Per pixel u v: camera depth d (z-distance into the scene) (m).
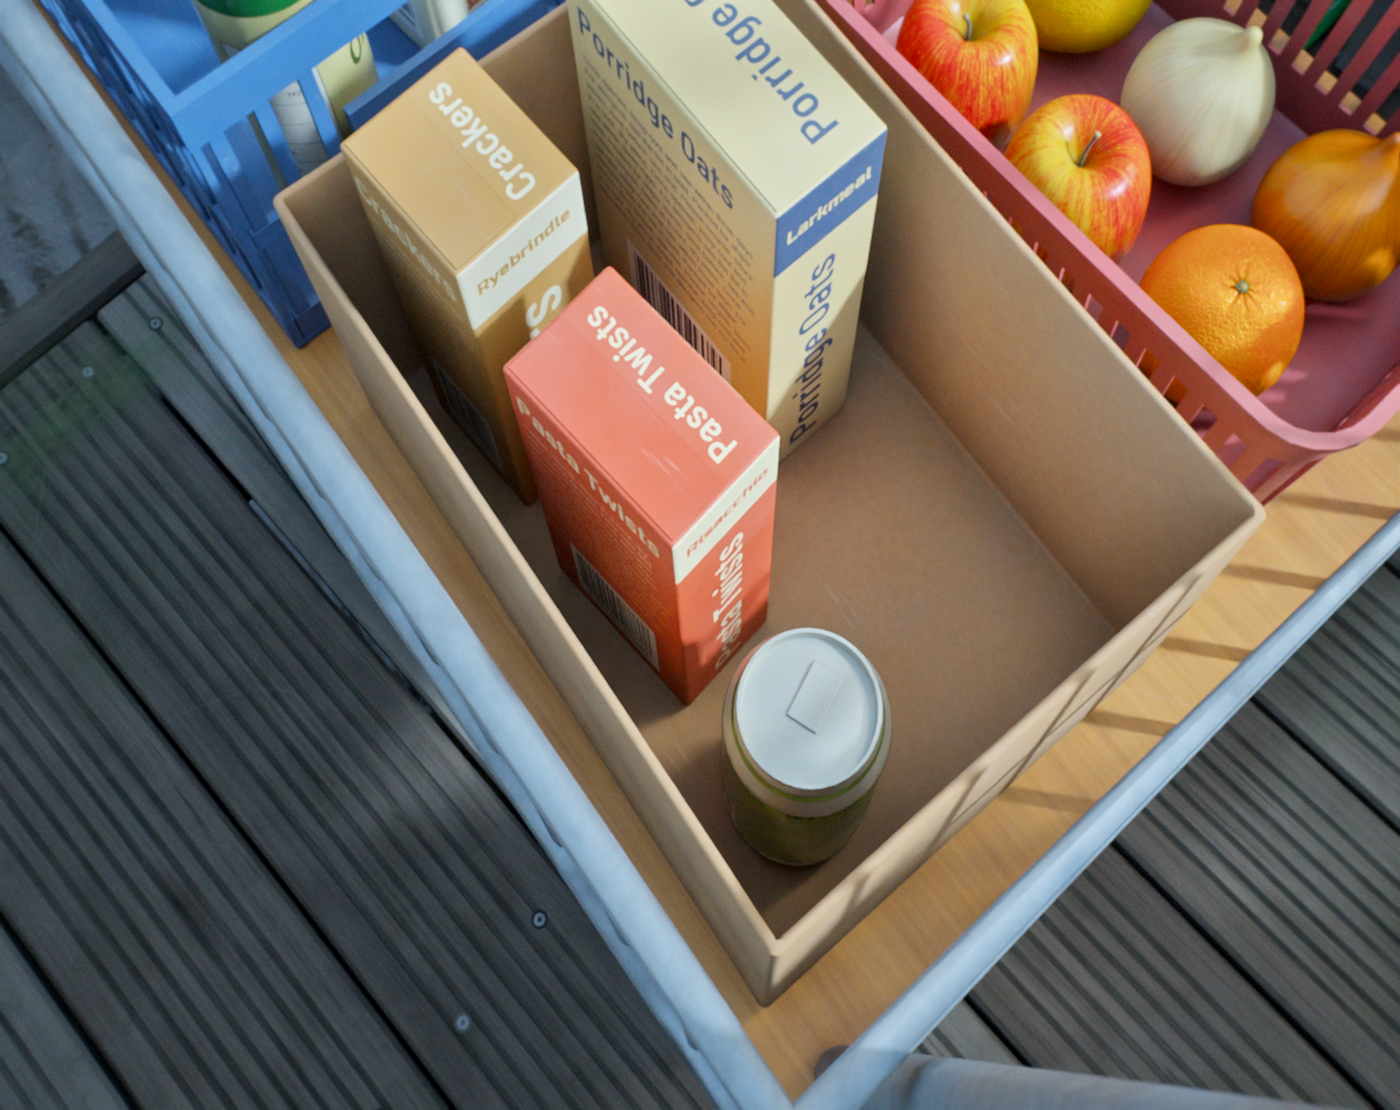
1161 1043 0.903
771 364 0.556
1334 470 0.647
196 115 0.536
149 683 0.997
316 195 0.538
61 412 1.074
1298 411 0.655
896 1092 0.384
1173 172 0.671
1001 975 0.918
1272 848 0.946
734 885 0.434
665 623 0.529
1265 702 0.984
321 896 0.942
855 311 0.581
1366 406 0.587
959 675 0.610
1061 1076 0.266
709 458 0.460
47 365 1.089
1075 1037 0.904
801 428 0.635
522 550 0.634
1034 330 0.538
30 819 0.964
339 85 0.597
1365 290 0.646
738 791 0.514
